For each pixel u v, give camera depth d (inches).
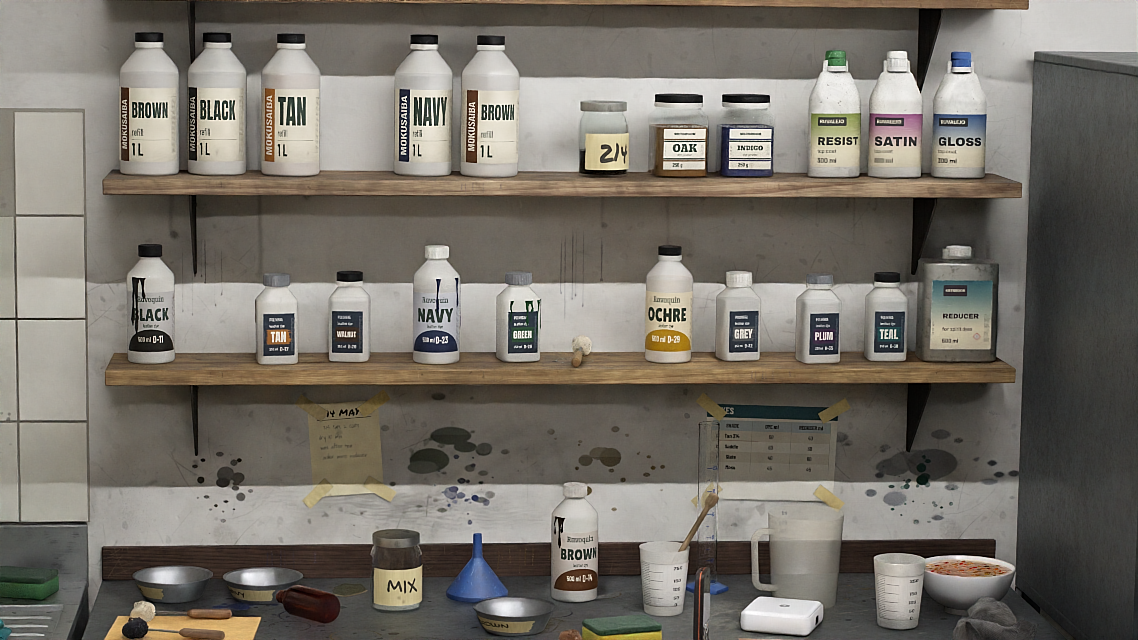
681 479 159.04
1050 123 153.12
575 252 156.57
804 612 145.61
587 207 156.27
